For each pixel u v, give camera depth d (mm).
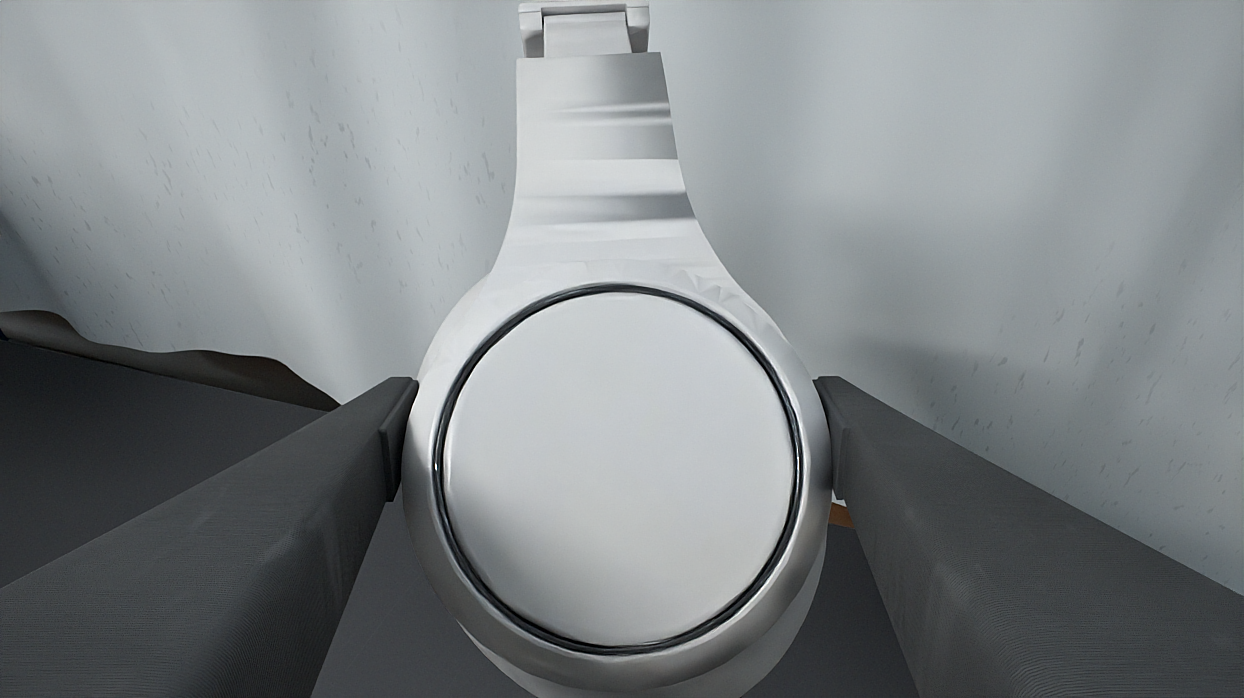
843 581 427
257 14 337
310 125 371
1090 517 108
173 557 98
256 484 115
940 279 339
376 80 359
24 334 871
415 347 470
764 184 339
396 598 422
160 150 428
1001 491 115
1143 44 261
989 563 97
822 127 321
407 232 415
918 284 346
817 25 295
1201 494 402
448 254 409
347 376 476
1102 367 352
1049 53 268
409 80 347
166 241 473
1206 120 274
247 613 89
